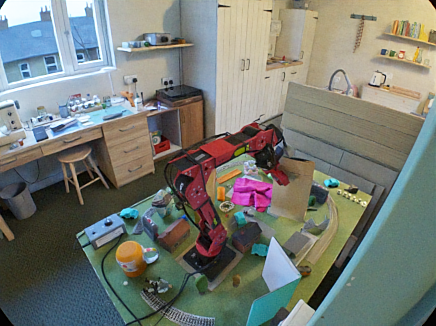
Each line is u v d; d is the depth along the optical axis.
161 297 0.699
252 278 0.765
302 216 0.845
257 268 0.797
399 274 0.157
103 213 1.950
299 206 0.832
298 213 0.850
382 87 3.196
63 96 2.030
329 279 1.472
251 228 0.859
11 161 1.420
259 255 0.833
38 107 1.831
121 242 0.874
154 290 0.698
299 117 1.675
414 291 0.150
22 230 1.721
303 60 3.942
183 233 0.861
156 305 0.672
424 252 0.138
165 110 2.393
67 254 1.576
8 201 1.681
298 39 3.680
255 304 0.517
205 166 0.539
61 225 1.805
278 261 0.640
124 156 2.102
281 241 0.899
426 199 0.129
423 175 0.126
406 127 1.188
